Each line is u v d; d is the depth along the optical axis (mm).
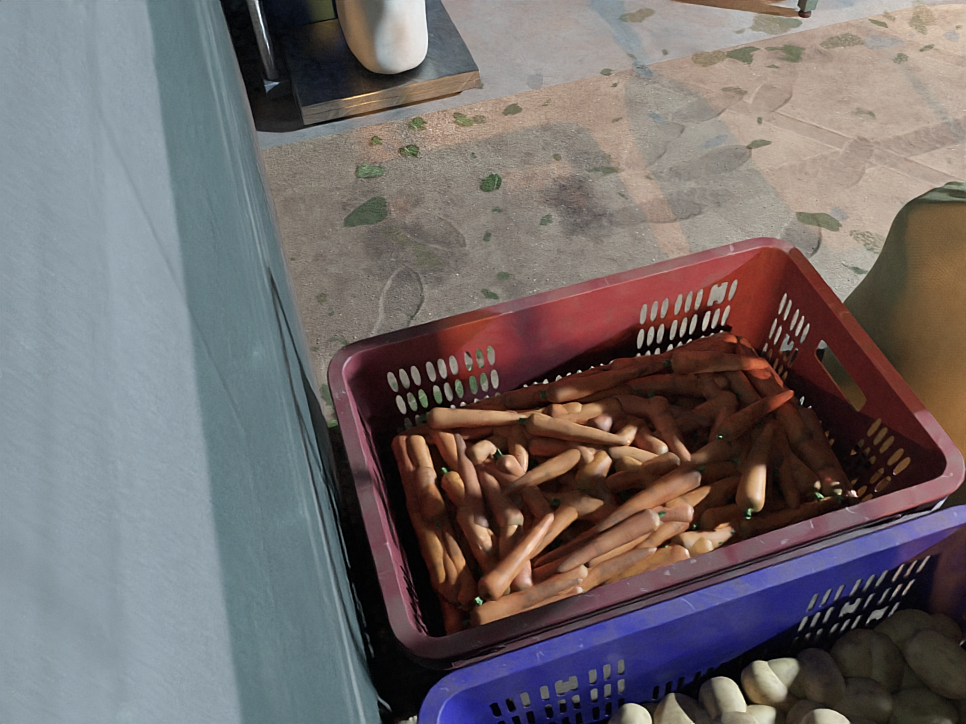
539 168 2131
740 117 2230
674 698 985
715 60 2397
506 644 951
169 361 299
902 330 1212
